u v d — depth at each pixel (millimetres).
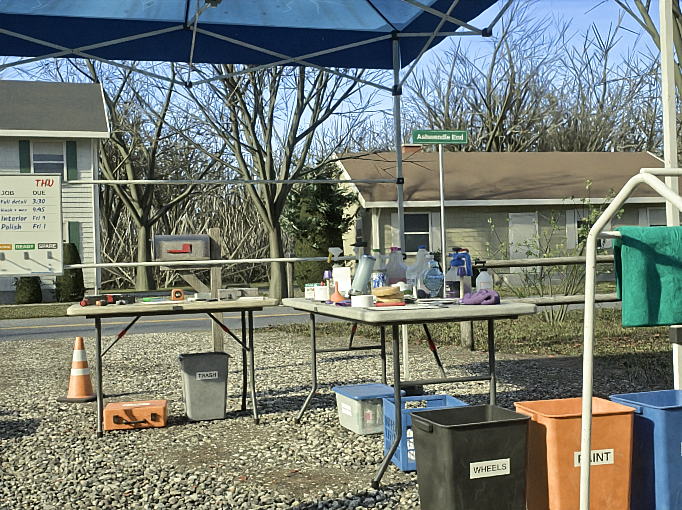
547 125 47751
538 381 6310
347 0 5510
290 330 11893
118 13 5356
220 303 4844
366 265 4348
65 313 19225
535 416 2546
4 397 6380
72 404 5951
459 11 4922
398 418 3460
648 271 1833
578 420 2494
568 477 2494
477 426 2400
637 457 2678
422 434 2512
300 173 24819
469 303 3568
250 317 5037
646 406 2614
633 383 6027
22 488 3631
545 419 2496
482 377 3568
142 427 4907
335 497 3340
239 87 22894
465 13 4846
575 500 2501
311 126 23527
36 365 8564
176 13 5438
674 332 3012
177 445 4418
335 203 28423
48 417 5422
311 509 3170
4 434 4892
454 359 7869
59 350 10172
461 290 3792
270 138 22804
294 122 23179
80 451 4364
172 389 6519
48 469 3958
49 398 6265
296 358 8379
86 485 3632
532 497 2635
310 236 28003
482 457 2409
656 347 8560
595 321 11814
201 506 3300
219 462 3983
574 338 9658
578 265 11855
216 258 7373
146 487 3590
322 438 4467
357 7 5597
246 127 22627
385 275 4337
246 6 5423
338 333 11217
